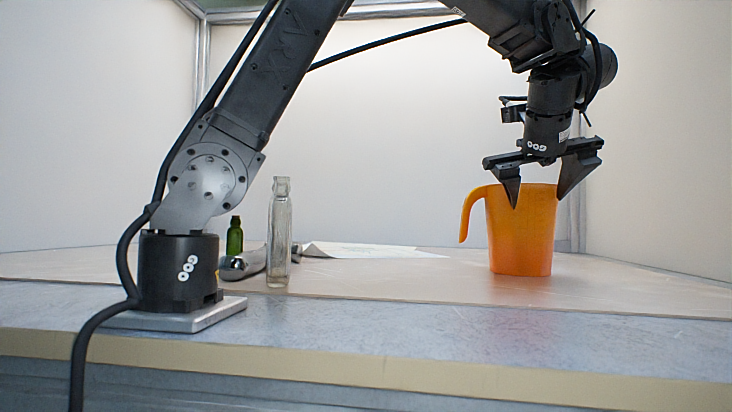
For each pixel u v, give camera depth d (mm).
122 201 1061
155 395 287
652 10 833
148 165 1157
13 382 304
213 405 277
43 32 836
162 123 1214
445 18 1282
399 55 1300
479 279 554
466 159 1253
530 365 233
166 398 285
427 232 1261
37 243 832
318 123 1331
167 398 285
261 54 331
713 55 652
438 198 1260
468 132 1255
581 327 322
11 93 775
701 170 675
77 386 241
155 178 1187
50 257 685
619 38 974
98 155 981
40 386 301
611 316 364
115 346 270
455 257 878
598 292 474
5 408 292
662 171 785
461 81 1266
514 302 402
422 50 1289
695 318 363
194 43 1368
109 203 1017
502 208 609
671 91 762
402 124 1288
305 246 1074
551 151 514
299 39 344
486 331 303
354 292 433
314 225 1317
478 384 234
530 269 595
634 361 245
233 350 258
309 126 1335
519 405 240
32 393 290
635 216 882
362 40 1320
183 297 298
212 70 1397
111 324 285
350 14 1315
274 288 444
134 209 1105
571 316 360
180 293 297
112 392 292
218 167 303
